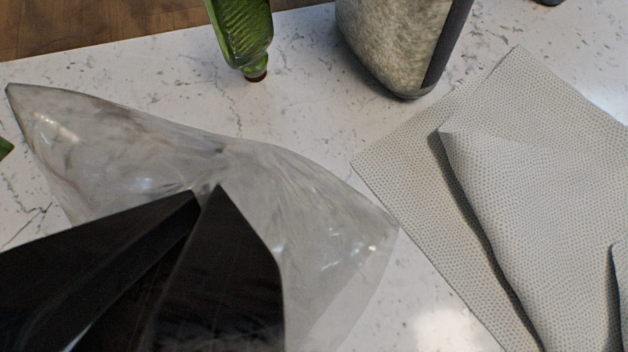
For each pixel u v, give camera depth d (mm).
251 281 68
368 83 244
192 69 251
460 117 231
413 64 201
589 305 187
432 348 187
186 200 109
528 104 231
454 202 212
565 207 206
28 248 74
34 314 57
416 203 213
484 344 187
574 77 242
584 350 177
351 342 188
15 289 61
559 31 256
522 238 190
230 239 85
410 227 208
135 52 257
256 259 76
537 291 182
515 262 188
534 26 258
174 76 249
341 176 221
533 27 257
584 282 191
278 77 247
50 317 59
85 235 82
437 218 209
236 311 59
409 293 196
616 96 236
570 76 242
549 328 177
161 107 240
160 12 272
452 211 210
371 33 208
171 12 272
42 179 224
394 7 180
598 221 204
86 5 276
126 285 81
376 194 215
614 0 264
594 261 197
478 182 198
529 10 263
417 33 182
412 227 208
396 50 200
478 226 207
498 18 261
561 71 244
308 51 254
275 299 63
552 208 203
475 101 234
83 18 272
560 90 229
